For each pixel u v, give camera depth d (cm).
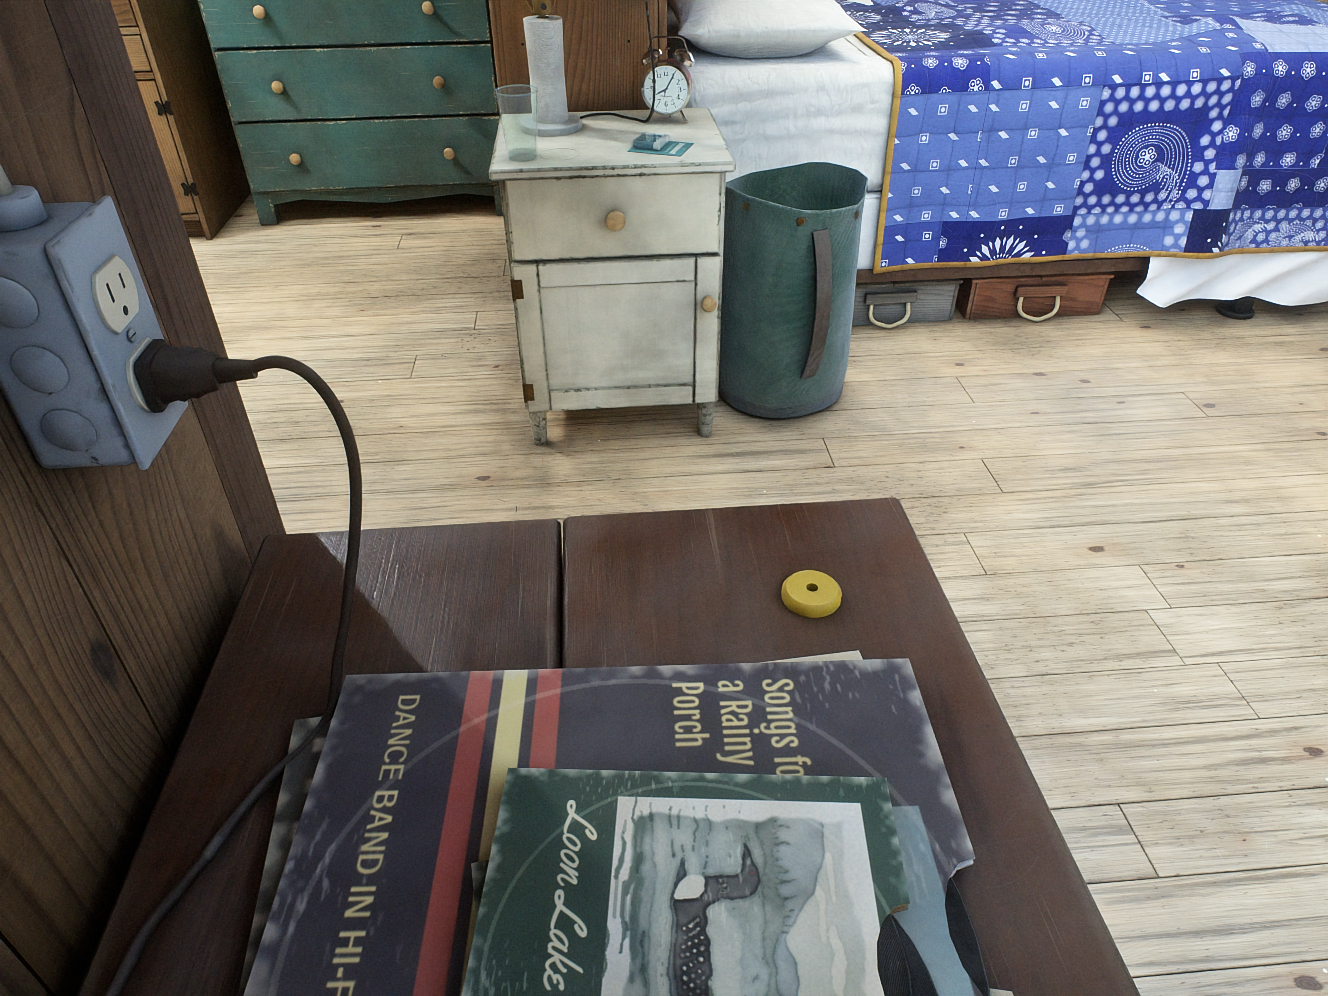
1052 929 39.9
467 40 284.1
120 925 40.5
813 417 212.3
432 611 56.3
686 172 166.7
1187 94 208.4
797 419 211.6
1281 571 168.2
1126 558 171.5
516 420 212.5
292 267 285.6
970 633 156.4
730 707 48.5
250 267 285.9
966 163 215.3
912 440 204.1
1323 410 212.6
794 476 193.6
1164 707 143.1
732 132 208.1
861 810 42.1
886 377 226.8
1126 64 205.9
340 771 45.5
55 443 40.0
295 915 39.6
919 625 54.8
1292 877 120.3
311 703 50.5
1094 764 134.8
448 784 44.8
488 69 289.5
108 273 38.4
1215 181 219.3
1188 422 208.9
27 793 38.9
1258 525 178.9
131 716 47.6
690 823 41.7
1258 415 211.0
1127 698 144.6
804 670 50.5
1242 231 229.4
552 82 176.7
